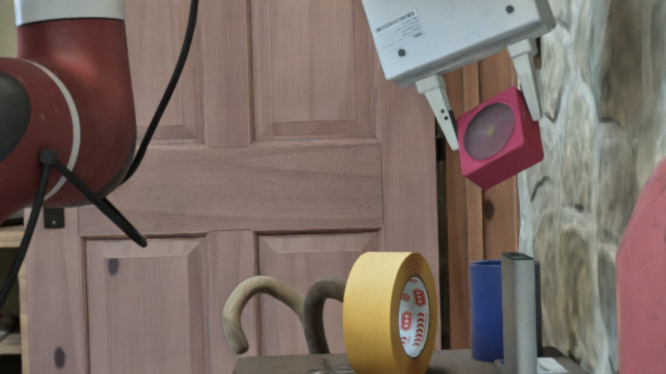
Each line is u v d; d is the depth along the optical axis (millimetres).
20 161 1063
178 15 2455
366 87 2460
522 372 946
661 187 434
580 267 1314
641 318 428
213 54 2452
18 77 1077
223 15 2450
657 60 1017
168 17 2455
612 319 1193
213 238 2461
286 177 2457
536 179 1541
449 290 2517
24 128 1059
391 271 1191
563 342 1429
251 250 2461
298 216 2458
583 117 1295
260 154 2456
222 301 2464
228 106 2455
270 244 2469
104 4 1235
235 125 2455
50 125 1085
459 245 2515
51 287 2467
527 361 945
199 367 2476
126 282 2469
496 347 1316
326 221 2458
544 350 1389
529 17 992
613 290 1179
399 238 2457
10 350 2685
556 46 1410
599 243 1236
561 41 1384
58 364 2470
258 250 2472
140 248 2472
